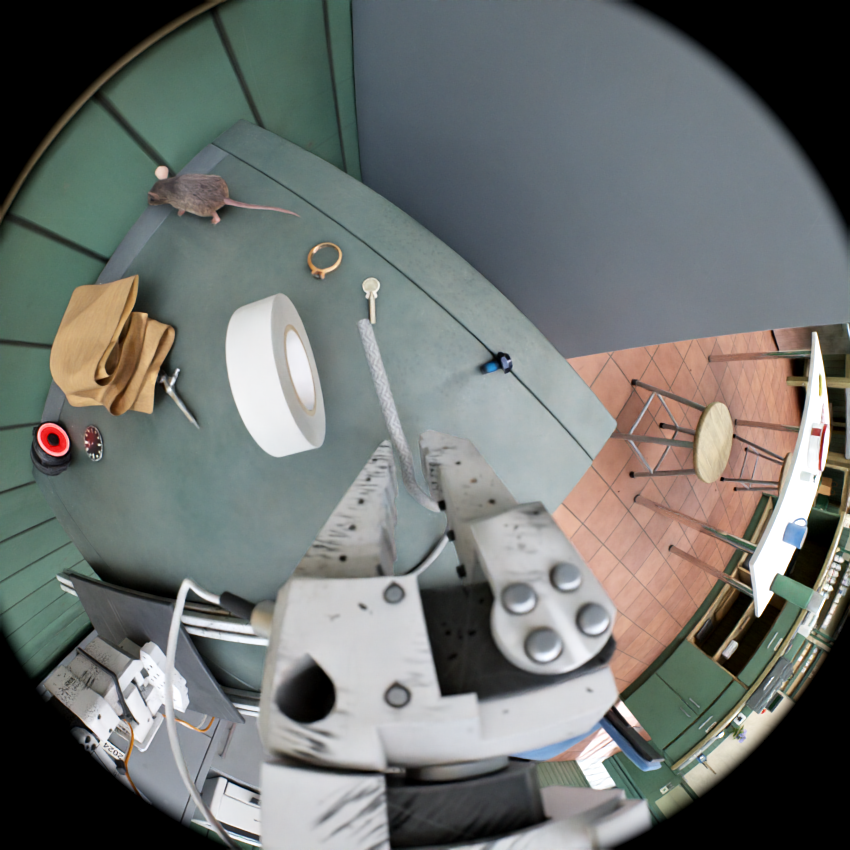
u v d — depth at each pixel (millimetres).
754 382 1301
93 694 55
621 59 58
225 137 141
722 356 1094
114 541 157
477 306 177
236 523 170
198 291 155
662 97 65
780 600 849
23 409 113
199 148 143
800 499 507
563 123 136
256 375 97
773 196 55
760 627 965
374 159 324
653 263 190
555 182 197
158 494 162
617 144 122
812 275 60
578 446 192
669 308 213
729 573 1356
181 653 145
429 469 100
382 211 165
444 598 55
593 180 167
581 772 1329
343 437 174
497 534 58
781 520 474
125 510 158
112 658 95
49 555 192
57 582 217
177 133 111
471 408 181
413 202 375
